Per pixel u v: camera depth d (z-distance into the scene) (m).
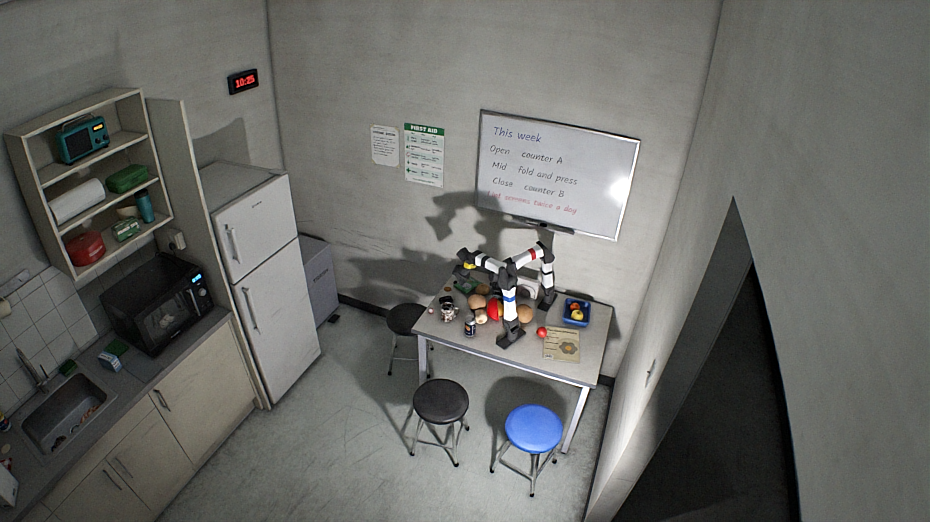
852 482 0.339
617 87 2.203
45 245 1.667
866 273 0.423
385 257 3.452
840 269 0.491
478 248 3.083
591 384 2.350
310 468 2.602
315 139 3.108
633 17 1.983
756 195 0.940
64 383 1.822
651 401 1.662
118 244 1.906
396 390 3.179
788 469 2.584
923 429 0.260
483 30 2.297
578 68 2.227
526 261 2.609
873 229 0.422
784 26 0.850
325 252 3.473
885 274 0.381
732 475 2.622
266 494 2.416
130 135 1.876
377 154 2.980
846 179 0.510
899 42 0.371
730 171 1.239
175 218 2.180
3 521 1.148
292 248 2.751
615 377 3.227
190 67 2.281
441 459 2.736
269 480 2.496
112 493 1.768
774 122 0.878
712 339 1.420
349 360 3.387
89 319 2.033
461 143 2.716
